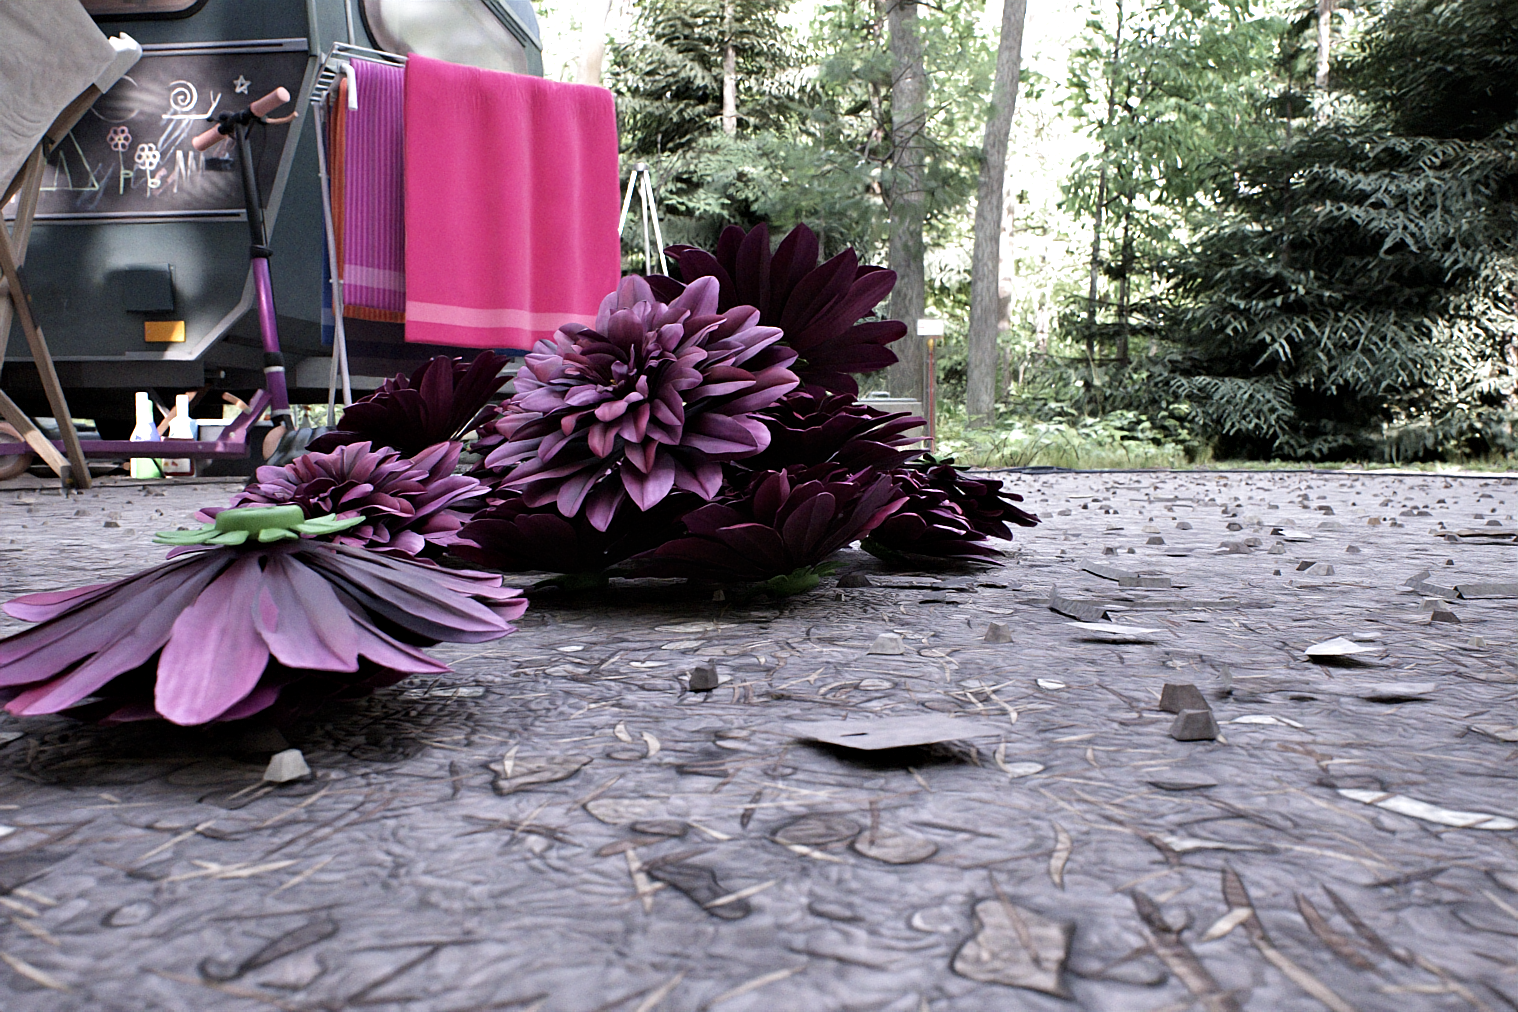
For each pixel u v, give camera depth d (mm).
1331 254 8322
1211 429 8222
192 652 247
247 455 2717
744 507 481
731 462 634
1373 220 7592
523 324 2424
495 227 2390
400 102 2370
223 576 272
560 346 482
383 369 2650
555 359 478
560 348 504
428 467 519
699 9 12565
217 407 5033
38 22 1692
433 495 508
